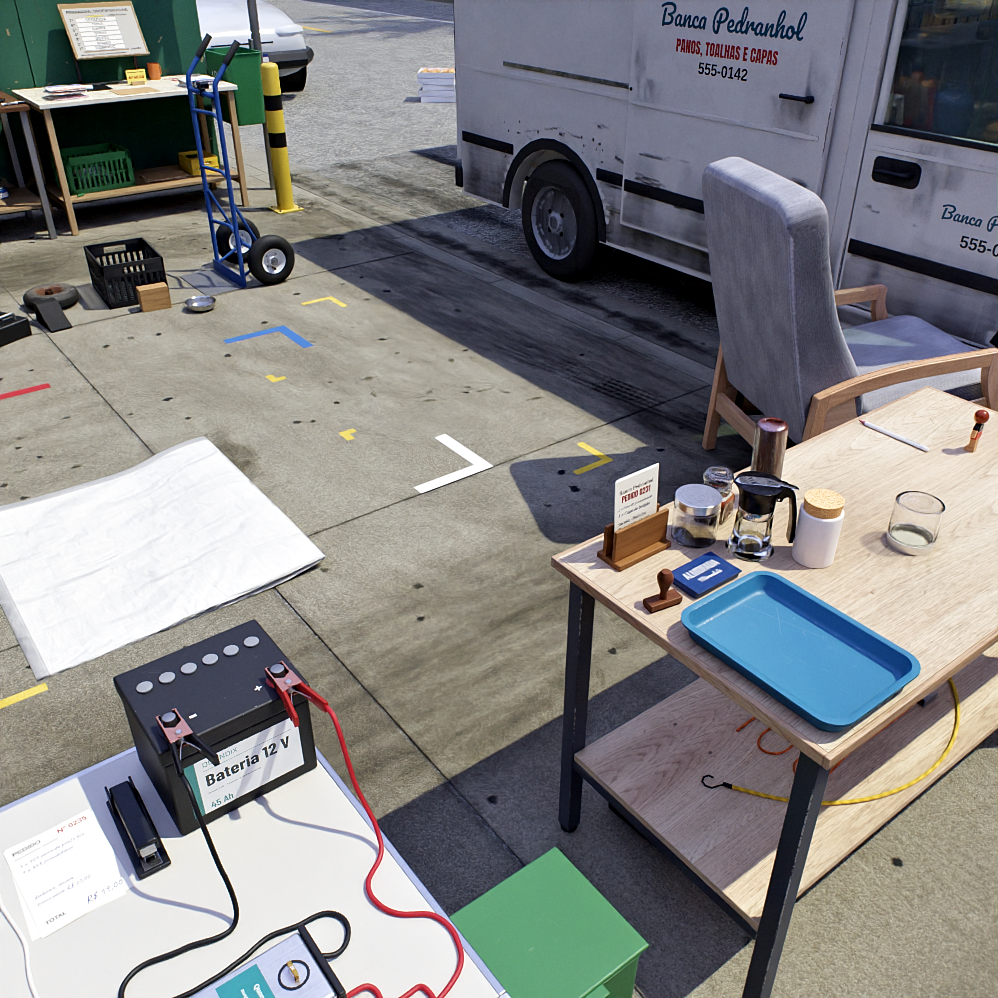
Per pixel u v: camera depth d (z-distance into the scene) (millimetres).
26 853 1158
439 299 4866
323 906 1100
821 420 2808
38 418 3717
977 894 1928
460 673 2482
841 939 1842
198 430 3635
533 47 4638
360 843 1174
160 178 6148
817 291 2622
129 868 1142
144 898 1108
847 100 3413
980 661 2157
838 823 1773
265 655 1241
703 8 3728
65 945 1057
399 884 1125
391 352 4281
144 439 3572
